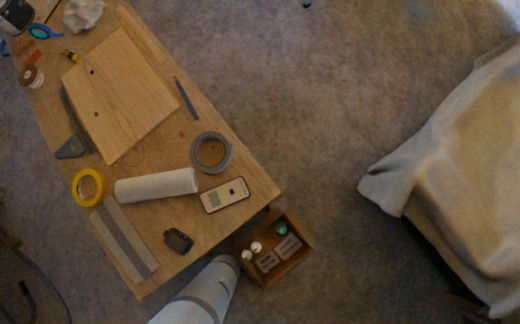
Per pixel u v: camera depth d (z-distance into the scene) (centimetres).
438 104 161.5
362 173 155.6
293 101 165.2
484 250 87.6
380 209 151.3
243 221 75.5
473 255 87.4
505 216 92.8
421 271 142.9
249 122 163.8
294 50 171.7
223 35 175.8
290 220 134.1
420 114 160.8
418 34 171.7
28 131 170.2
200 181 78.0
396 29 172.8
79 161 80.6
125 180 73.2
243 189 74.4
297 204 154.1
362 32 172.9
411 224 123.8
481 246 88.0
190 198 77.2
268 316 142.8
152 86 82.5
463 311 132.2
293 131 161.8
